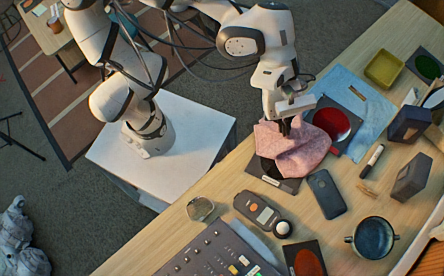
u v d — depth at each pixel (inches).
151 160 45.39
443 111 38.12
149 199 66.05
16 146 80.36
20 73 92.78
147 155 45.34
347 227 32.91
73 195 73.19
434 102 35.33
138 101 34.85
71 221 70.24
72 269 64.97
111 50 30.49
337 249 31.94
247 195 34.24
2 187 74.77
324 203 33.88
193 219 34.35
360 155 36.47
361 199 34.17
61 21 78.11
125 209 71.25
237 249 29.97
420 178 28.67
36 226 69.73
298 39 90.87
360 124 38.06
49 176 75.72
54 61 93.40
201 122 47.66
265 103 31.64
